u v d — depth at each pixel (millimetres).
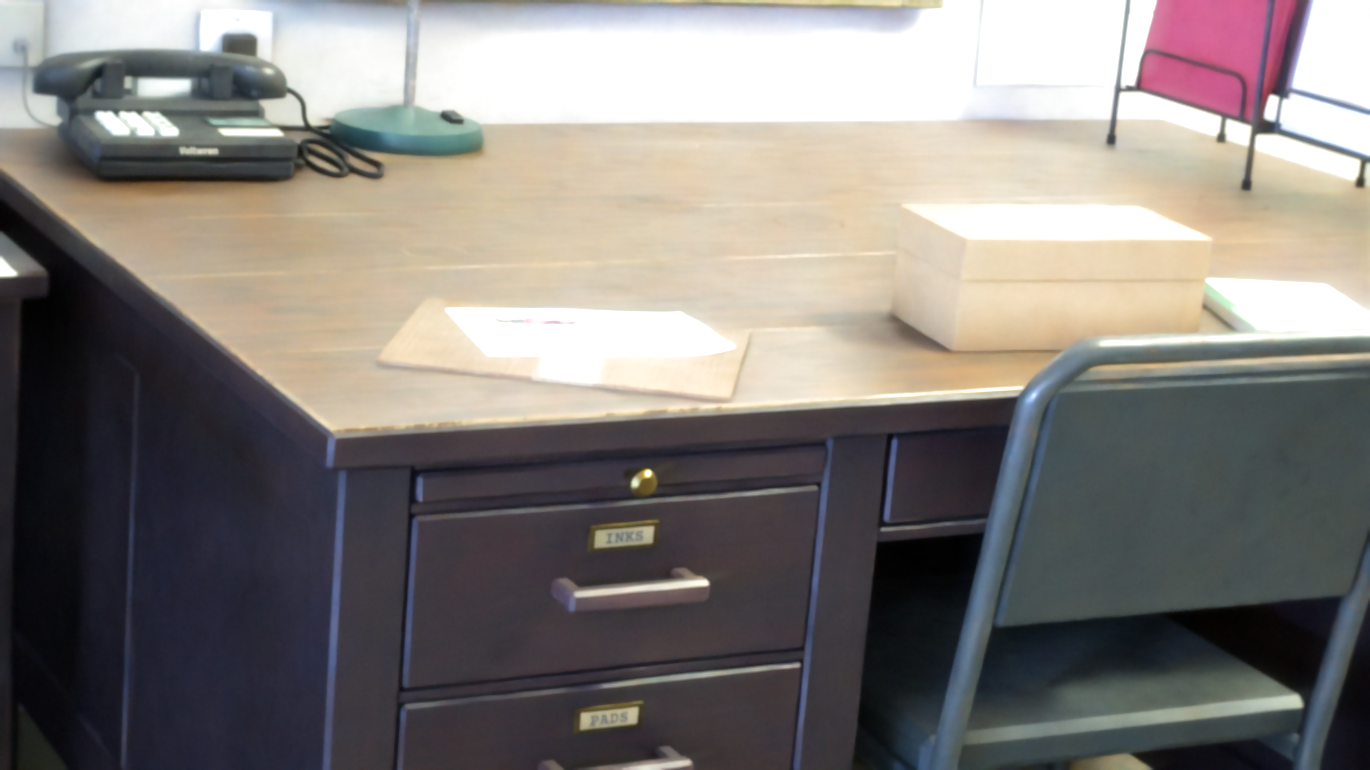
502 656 2205
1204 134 3663
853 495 2318
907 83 3595
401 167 3017
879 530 2343
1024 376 2392
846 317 2540
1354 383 2388
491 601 2187
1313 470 2414
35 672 2902
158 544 2546
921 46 3590
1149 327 2511
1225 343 2308
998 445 2372
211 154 2851
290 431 2145
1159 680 2601
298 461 2199
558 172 3062
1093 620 2745
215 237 2632
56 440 2820
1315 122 3239
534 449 2155
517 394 2206
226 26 3151
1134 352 2269
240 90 3012
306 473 2185
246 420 2300
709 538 2264
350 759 2167
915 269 2515
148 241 2594
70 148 2967
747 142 3329
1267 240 3035
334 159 3001
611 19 3379
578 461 2192
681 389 2248
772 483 2280
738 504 2268
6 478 2676
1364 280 2881
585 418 2171
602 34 3379
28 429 2909
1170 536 2380
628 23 3391
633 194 2983
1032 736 2464
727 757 2330
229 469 2366
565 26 3354
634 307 2509
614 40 3389
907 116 3609
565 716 2246
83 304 2687
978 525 2388
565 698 2242
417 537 2142
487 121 3340
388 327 2370
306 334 2326
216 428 2366
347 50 3236
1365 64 3178
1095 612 2384
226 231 2659
